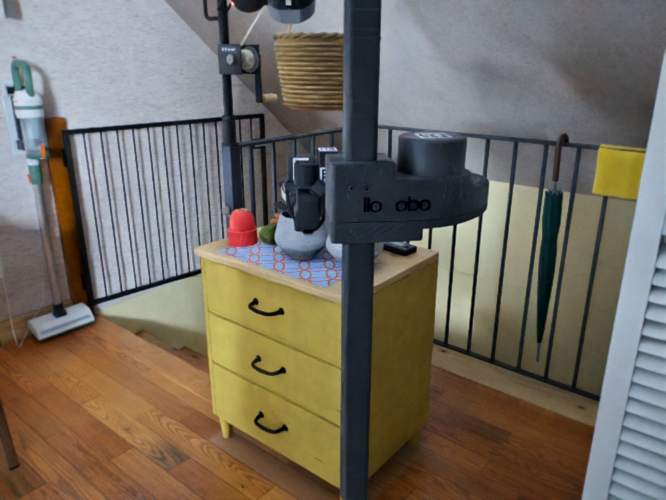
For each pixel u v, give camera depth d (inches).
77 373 84.66
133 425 72.80
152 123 102.06
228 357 64.15
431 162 25.39
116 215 104.75
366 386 29.25
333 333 52.09
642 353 39.09
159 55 104.88
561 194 69.17
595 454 42.63
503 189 114.00
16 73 83.74
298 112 124.04
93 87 96.27
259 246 62.18
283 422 60.59
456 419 74.35
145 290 113.32
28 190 91.34
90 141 97.84
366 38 23.60
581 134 87.24
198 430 71.91
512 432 71.83
